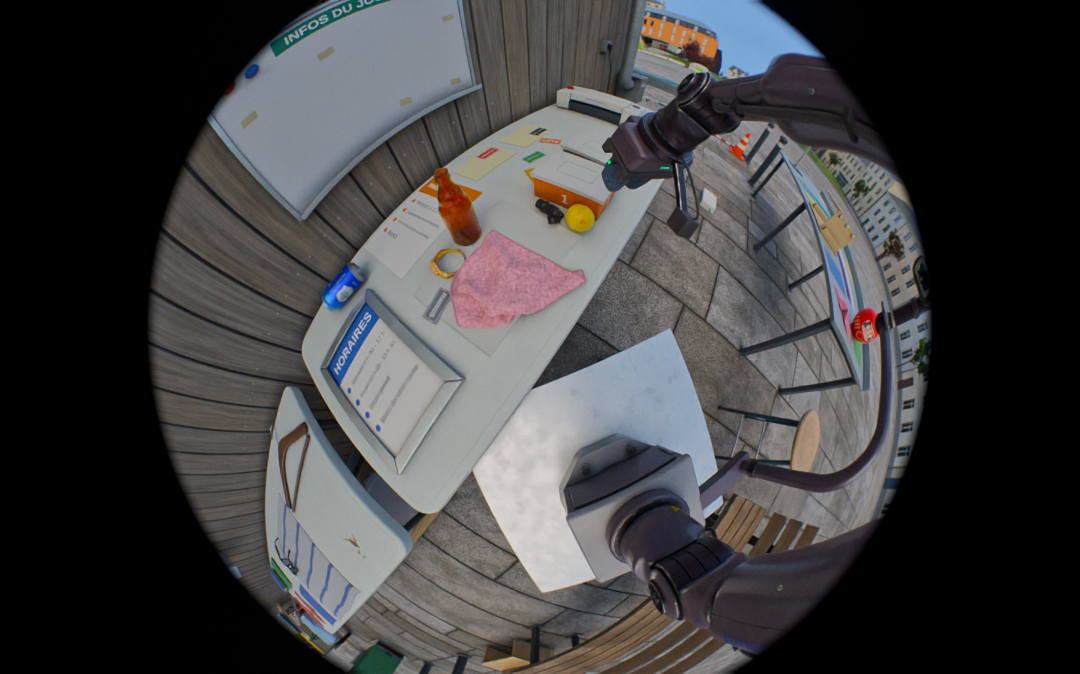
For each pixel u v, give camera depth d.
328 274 0.430
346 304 0.425
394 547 0.269
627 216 0.475
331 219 0.356
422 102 0.330
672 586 0.080
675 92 0.849
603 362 0.465
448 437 0.351
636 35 0.401
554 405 0.443
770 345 0.833
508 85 0.484
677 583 0.079
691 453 0.400
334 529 0.257
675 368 0.457
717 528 0.470
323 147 0.212
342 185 0.328
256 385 0.267
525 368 0.384
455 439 0.350
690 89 0.079
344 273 0.376
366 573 0.221
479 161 0.543
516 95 0.543
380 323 0.404
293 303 0.351
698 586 0.057
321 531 0.243
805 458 0.358
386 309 0.403
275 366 0.335
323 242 0.368
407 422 0.351
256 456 0.241
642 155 0.162
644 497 0.224
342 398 0.351
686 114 0.106
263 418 0.294
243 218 0.123
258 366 0.271
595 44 0.483
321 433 0.364
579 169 0.425
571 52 0.478
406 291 0.428
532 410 0.441
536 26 0.283
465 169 0.533
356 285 0.409
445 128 0.463
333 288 0.369
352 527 0.270
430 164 0.523
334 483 0.303
